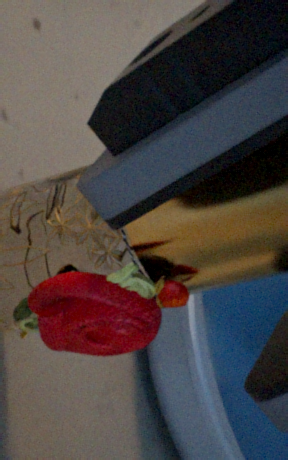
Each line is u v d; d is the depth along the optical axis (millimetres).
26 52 222
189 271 165
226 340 218
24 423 203
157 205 147
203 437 225
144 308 168
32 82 222
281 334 166
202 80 140
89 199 151
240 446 221
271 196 154
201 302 222
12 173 213
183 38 138
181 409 225
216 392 221
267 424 217
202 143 139
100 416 219
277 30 133
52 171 222
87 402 217
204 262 163
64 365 214
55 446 208
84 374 218
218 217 159
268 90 132
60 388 212
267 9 132
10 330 190
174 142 141
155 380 228
